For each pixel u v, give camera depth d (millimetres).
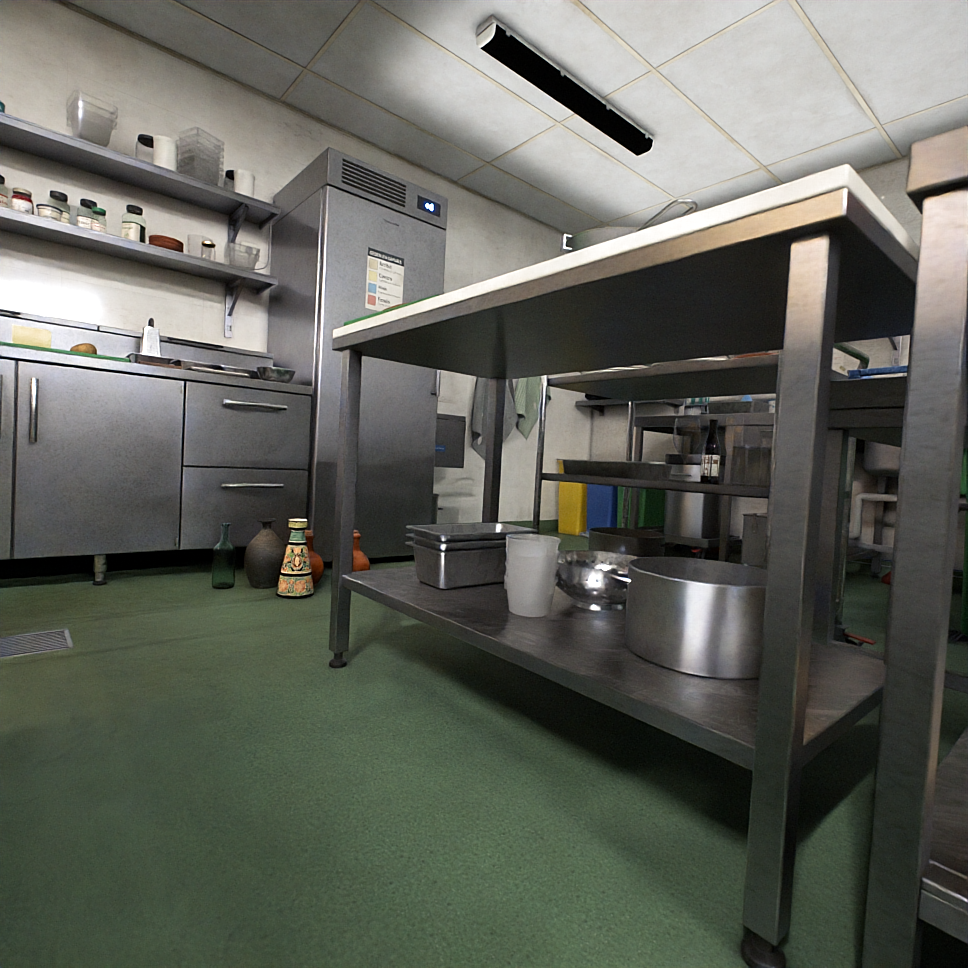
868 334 1032
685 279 792
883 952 549
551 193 4029
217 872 751
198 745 1067
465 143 3454
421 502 3059
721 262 721
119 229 2695
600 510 4425
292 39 2661
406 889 739
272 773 988
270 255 3162
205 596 2127
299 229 2845
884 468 2847
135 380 2175
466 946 658
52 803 874
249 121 3046
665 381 1717
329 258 2634
